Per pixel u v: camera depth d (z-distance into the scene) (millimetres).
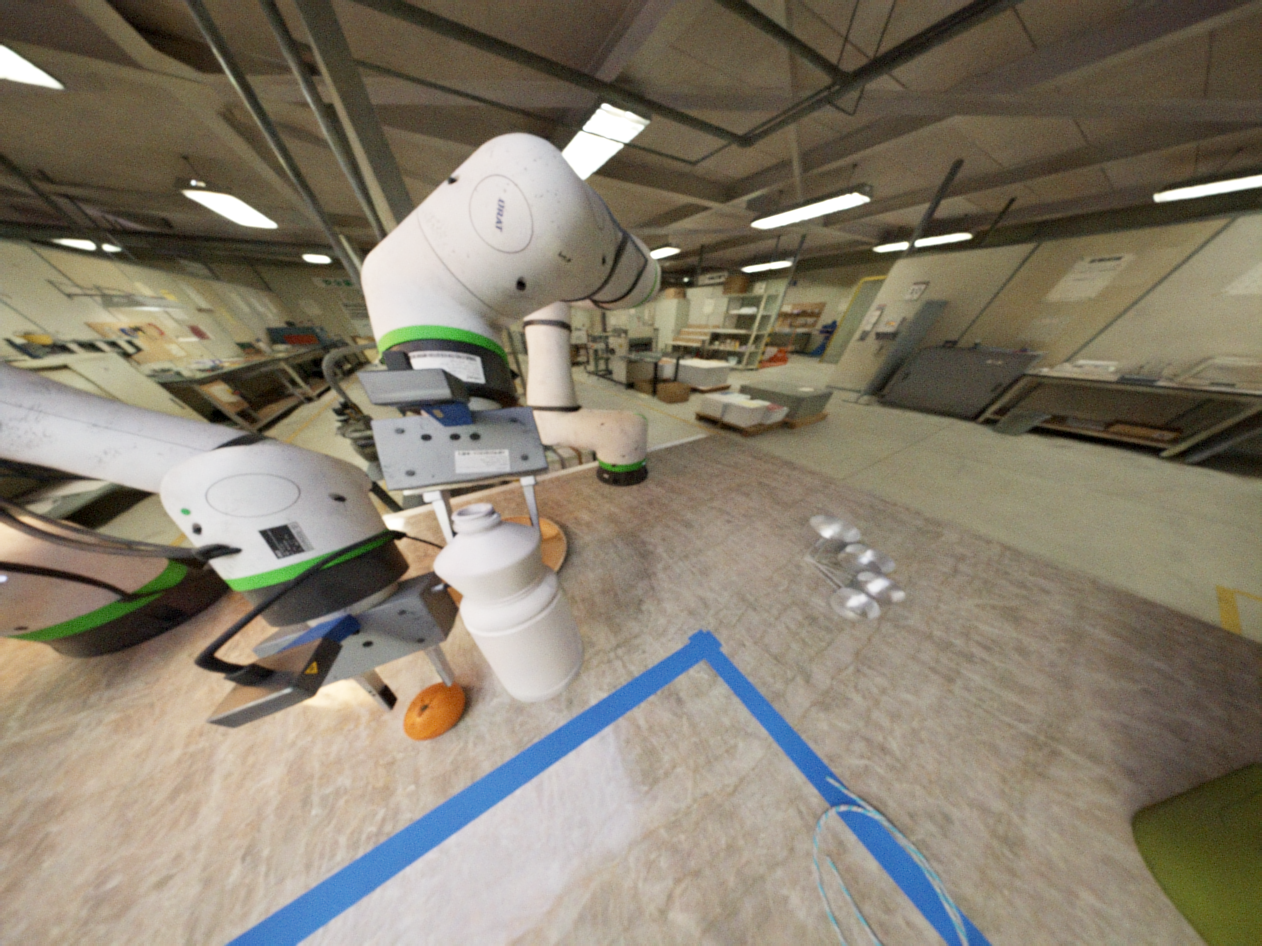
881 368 3418
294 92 1587
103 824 248
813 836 238
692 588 457
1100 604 423
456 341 217
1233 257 2012
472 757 284
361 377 140
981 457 2310
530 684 230
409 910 210
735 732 298
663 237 5323
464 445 223
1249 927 183
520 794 261
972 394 3036
